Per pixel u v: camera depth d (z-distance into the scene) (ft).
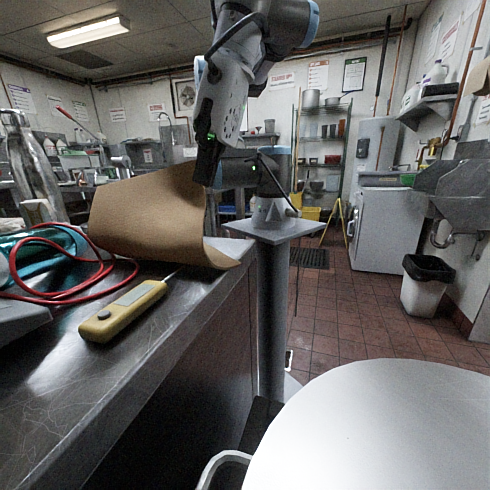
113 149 5.862
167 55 11.749
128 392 0.595
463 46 5.734
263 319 2.407
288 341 4.659
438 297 4.931
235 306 1.329
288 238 1.785
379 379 0.659
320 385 0.652
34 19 8.651
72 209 14.545
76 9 8.159
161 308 0.872
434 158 6.751
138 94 14.089
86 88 14.692
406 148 9.333
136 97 14.199
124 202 1.292
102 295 0.972
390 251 6.974
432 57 7.591
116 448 0.573
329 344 4.555
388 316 5.324
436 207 4.310
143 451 0.672
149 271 1.183
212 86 0.980
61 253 1.117
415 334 4.755
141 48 10.972
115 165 6.016
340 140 11.617
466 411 0.562
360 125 10.059
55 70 12.992
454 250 5.297
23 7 7.995
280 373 2.685
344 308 5.656
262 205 1.965
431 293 4.939
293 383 3.724
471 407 0.572
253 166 1.759
